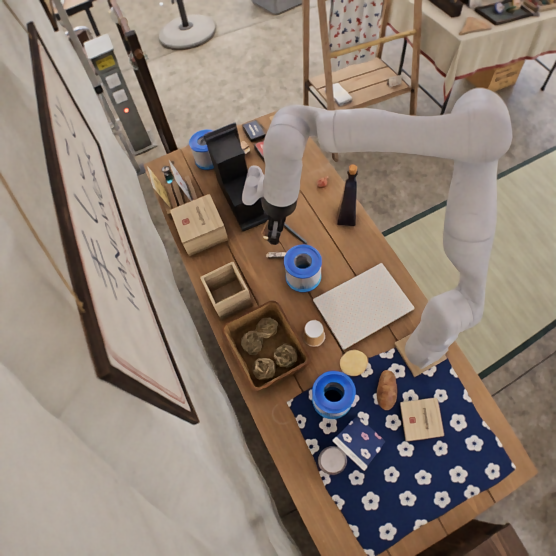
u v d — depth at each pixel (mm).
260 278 1258
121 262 576
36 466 268
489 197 658
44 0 768
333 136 643
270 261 1282
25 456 261
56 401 448
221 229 1258
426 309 897
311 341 1129
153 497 637
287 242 1310
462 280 831
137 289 608
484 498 947
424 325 930
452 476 979
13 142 534
